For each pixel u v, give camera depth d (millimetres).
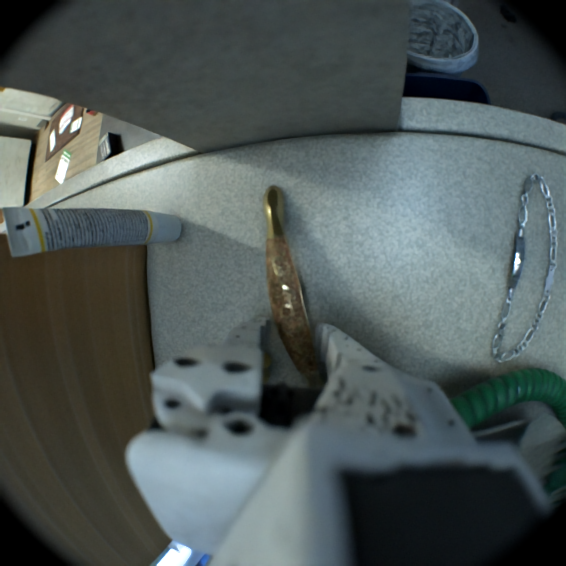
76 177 191
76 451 102
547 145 80
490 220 100
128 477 138
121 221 109
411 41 677
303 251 132
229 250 145
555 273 88
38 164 1847
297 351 117
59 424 96
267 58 61
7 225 60
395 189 114
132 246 151
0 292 71
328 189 124
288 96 86
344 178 121
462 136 99
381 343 125
